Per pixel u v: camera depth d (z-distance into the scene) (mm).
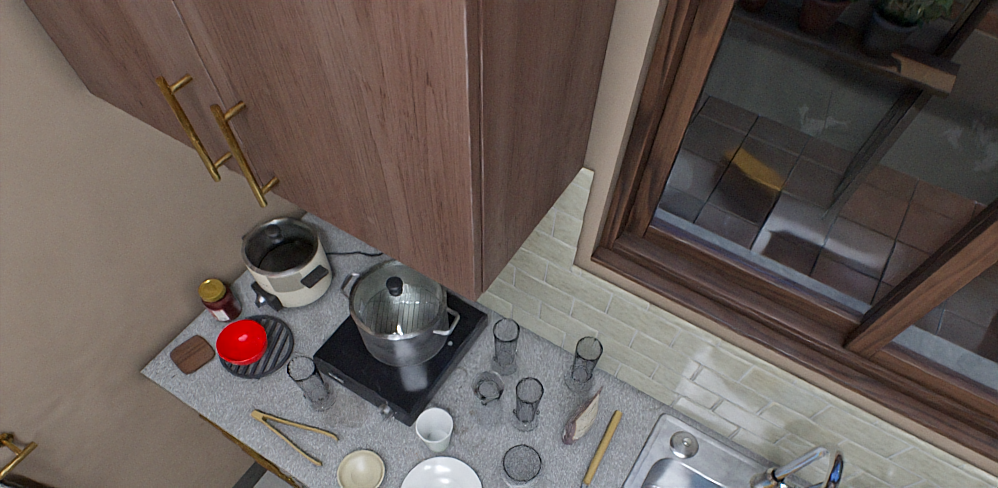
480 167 588
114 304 1215
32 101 901
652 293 1079
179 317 1393
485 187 617
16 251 992
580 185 944
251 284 1402
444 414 1229
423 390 1288
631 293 1114
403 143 594
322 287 1435
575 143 819
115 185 1087
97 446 1371
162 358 1378
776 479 1193
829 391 1022
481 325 1387
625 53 733
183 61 709
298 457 1275
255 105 697
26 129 913
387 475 1262
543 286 1245
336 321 1440
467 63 465
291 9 528
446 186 612
